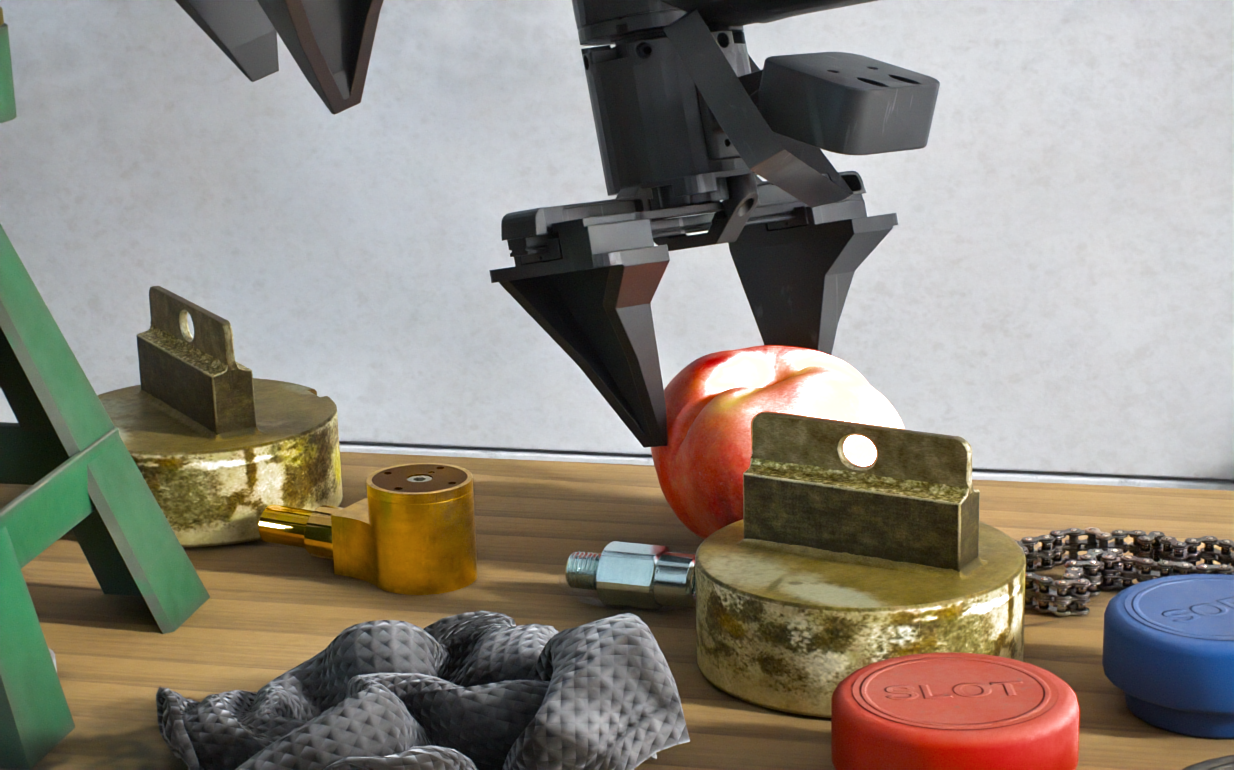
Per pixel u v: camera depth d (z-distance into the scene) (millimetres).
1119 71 1176
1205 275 1198
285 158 1267
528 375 1279
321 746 767
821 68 948
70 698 897
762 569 887
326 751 766
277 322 1296
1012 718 780
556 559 1014
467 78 1237
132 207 1291
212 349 1036
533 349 1274
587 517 1058
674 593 949
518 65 1230
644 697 771
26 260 1312
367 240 1272
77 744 862
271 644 939
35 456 959
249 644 940
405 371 1291
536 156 1242
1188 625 845
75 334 1319
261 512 1034
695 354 1258
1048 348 1223
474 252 1264
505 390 1283
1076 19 1173
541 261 971
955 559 875
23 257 1311
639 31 993
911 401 1245
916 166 1208
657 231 997
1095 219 1200
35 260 1311
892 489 881
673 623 950
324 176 1266
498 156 1246
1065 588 942
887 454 882
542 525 1051
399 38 1237
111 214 1295
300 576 1003
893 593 864
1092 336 1217
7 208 1304
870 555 889
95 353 1321
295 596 983
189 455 1018
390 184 1261
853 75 944
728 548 907
